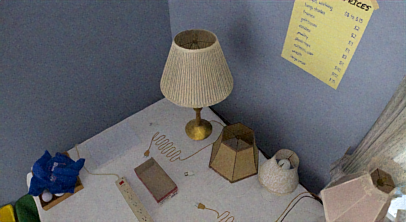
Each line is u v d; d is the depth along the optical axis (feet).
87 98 4.899
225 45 4.140
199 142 4.028
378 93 2.349
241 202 3.264
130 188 3.269
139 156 3.807
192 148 3.938
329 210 2.292
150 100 6.287
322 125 3.236
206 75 2.895
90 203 3.185
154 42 5.310
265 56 3.512
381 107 2.386
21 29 3.254
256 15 3.253
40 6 3.275
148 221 2.935
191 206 3.220
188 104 3.033
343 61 2.532
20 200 4.750
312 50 2.807
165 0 4.851
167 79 3.079
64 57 4.047
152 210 3.162
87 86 4.740
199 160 3.772
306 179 4.071
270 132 4.300
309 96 3.195
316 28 2.613
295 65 3.141
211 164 3.633
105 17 4.178
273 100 3.837
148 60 5.490
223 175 3.535
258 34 3.406
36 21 3.356
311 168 3.833
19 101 3.838
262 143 4.674
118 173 3.568
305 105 3.331
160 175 3.550
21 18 3.168
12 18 3.074
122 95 5.540
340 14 2.294
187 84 2.918
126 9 4.378
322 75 2.860
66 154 3.734
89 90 4.828
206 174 3.592
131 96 5.753
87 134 5.426
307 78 3.080
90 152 3.767
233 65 4.237
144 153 3.779
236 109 4.846
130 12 4.474
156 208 3.186
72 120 4.917
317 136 3.408
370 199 1.902
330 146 3.281
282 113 3.807
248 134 3.621
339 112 2.901
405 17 1.796
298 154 3.947
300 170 4.097
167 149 3.918
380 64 2.192
